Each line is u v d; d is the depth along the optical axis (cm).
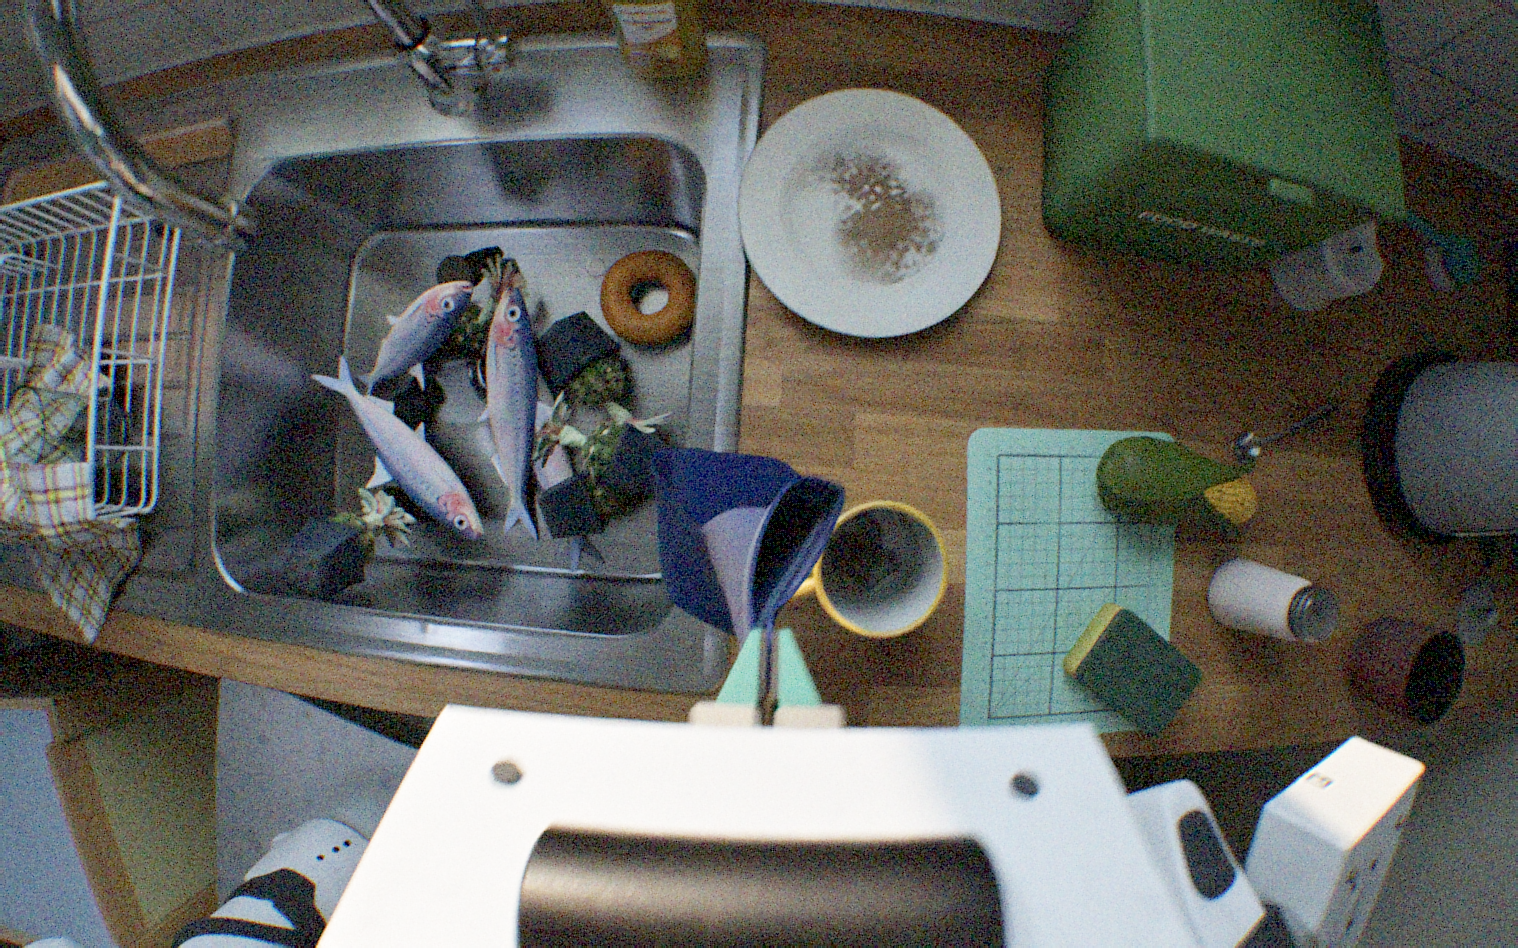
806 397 48.7
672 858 8.9
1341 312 48.8
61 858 70.2
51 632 48.6
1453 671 43.2
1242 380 49.0
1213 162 31.0
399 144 47.2
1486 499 38.2
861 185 47.5
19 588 48.3
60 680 96.9
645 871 8.7
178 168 47.4
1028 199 48.2
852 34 47.5
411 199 57.2
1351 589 49.8
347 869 57.1
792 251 47.3
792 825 11.0
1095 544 49.1
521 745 12.3
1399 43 37.3
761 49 47.1
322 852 56.7
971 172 46.9
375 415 60.2
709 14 47.3
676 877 8.6
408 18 36.5
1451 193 48.5
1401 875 68.4
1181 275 48.6
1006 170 48.1
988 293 48.5
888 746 12.8
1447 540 47.6
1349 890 19.0
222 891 61.5
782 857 9.1
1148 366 48.8
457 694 49.2
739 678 16.3
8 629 138.7
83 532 39.6
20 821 69.9
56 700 68.7
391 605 50.6
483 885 9.4
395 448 59.8
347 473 65.3
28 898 70.5
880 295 47.5
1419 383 44.8
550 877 8.4
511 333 56.5
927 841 9.6
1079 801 11.5
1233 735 50.2
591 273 64.8
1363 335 49.0
